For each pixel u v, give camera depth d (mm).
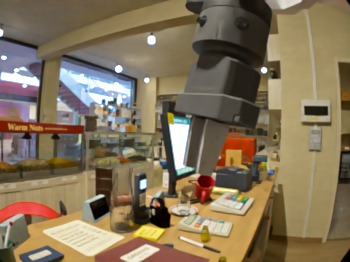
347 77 5459
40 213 1178
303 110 2296
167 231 710
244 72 227
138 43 5091
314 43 2298
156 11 3343
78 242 573
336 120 2179
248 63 251
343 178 5068
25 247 481
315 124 2280
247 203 969
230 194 1057
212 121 249
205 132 247
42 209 1263
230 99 213
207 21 238
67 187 1991
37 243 522
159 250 549
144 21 3441
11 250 322
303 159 2348
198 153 254
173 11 3201
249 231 705
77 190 2096
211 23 234
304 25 2349
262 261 1966
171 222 790
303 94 2370
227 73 222
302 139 2364
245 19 224
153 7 3374
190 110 260
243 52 238
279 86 2667
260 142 6630
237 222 791
